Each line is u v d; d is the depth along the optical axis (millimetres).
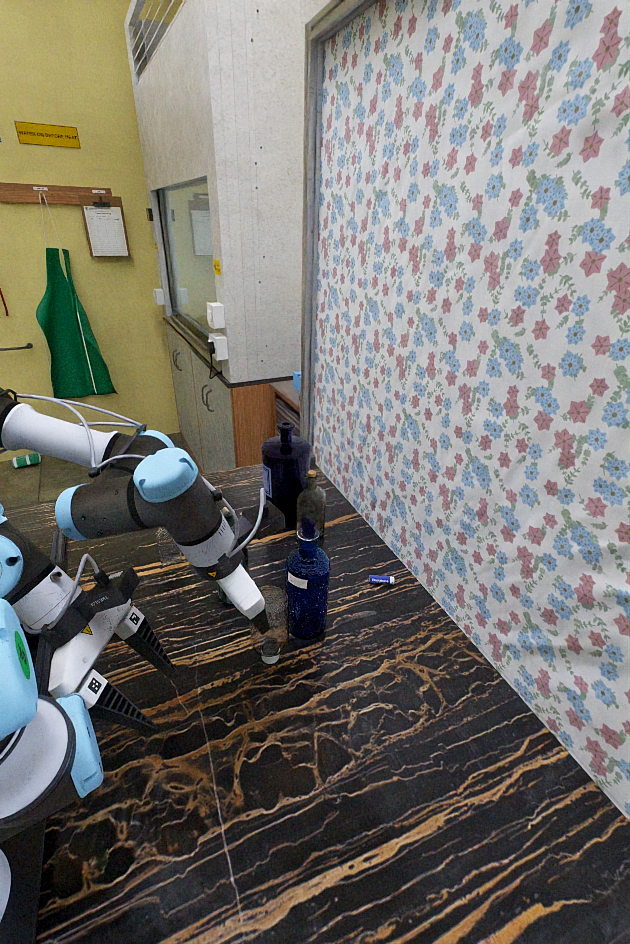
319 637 756
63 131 2391
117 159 2548
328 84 870
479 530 689
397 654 730
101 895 462
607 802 549
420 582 876
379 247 806
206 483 513
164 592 837
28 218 2491
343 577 885
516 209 529
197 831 512
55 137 2387
